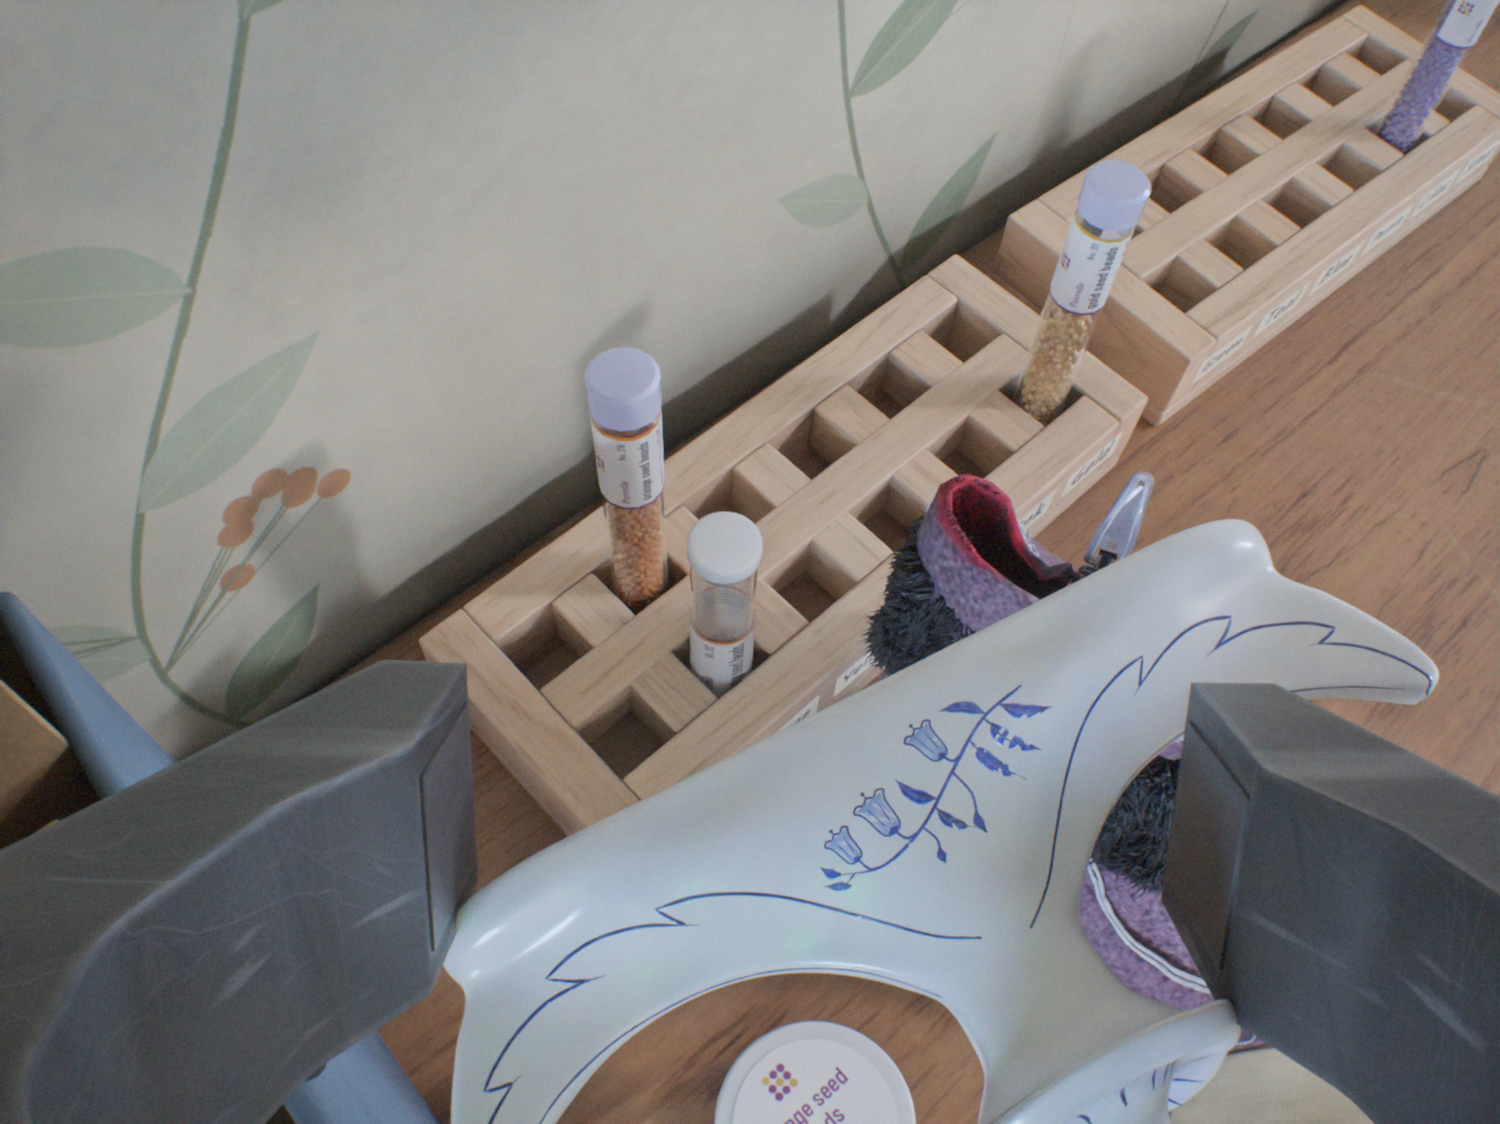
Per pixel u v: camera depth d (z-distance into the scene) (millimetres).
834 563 313
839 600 306
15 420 206
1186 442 377
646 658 295
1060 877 121
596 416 244
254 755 102
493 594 302
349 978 103
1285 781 104
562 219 271
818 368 343
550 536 350
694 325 338
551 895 120
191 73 186
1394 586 354
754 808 121
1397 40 437
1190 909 121
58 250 190
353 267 238
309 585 297
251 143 202
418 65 215
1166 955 272
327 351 248
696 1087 277
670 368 345
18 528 222
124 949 79
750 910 121
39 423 210
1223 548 134
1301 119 413
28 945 75
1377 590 353
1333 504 368
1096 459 345
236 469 252
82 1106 72
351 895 102
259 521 268
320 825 98
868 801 121
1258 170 395
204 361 227
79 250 193
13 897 80
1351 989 100
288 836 95
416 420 283
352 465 278
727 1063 280
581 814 274
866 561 312
